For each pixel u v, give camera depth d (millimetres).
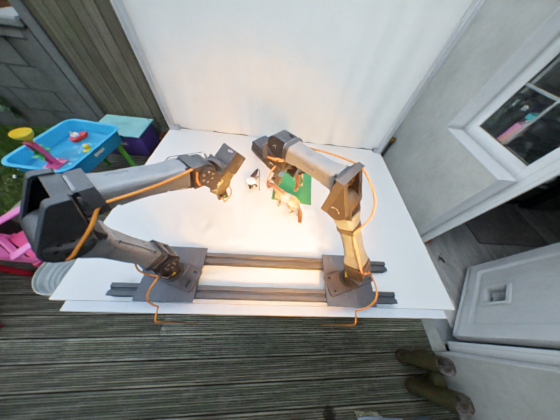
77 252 277
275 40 791
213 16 730
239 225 787
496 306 1271
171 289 572
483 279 1518
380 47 804
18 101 1939
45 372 1017
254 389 1082
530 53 956
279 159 512
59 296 563
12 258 1000
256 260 673
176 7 712
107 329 1159
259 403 1049
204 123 1127
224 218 799
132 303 578
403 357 1197
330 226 843
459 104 1229
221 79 917
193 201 831
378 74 894
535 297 1112
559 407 752
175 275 572
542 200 2183
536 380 819
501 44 1018
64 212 239
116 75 1743
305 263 683
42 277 1116
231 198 868
